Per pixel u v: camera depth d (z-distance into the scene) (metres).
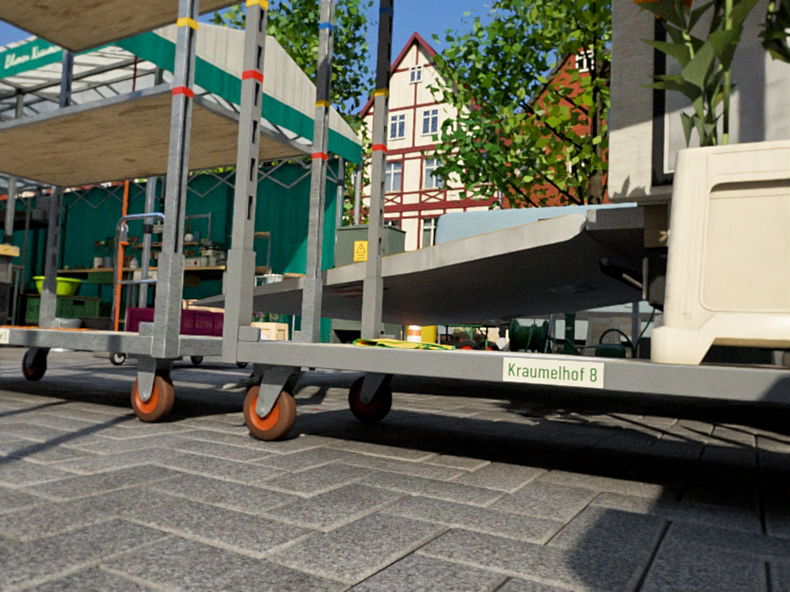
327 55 1.879
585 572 0.618
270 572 0.583
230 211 7.764
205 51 4.944
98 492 0.838
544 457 1.264
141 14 2.215
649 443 1.522
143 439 1.249
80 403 1.780
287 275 6.582
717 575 0.628
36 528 0.674
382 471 1.054
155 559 0.602
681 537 0.751
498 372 0.976
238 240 1.278
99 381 2.524
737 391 0.813
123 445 1.178
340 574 0.587
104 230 8.939
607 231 1.691
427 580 0.580
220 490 0.878
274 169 7.349
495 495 0.918
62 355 4.512
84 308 5.578
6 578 0.540
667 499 0.947
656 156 1.529
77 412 1.589
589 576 0.608
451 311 3.351
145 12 2.199
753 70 1.411
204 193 7.972
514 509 0.845
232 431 1.399
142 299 4.615
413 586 0.564
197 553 0.624
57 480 0.889
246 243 1.281
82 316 5.360
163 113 1.596
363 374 3.858
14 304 6.364
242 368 3.897
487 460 1.192
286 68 5.809
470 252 1.907
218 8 2.143
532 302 3.134
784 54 0.998
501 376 0.973
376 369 1.086
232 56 5.202
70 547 0.622
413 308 3.091
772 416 2.353
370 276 1.733
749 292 0.925
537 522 0.788
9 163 2.170
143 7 2.166
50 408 1.644
